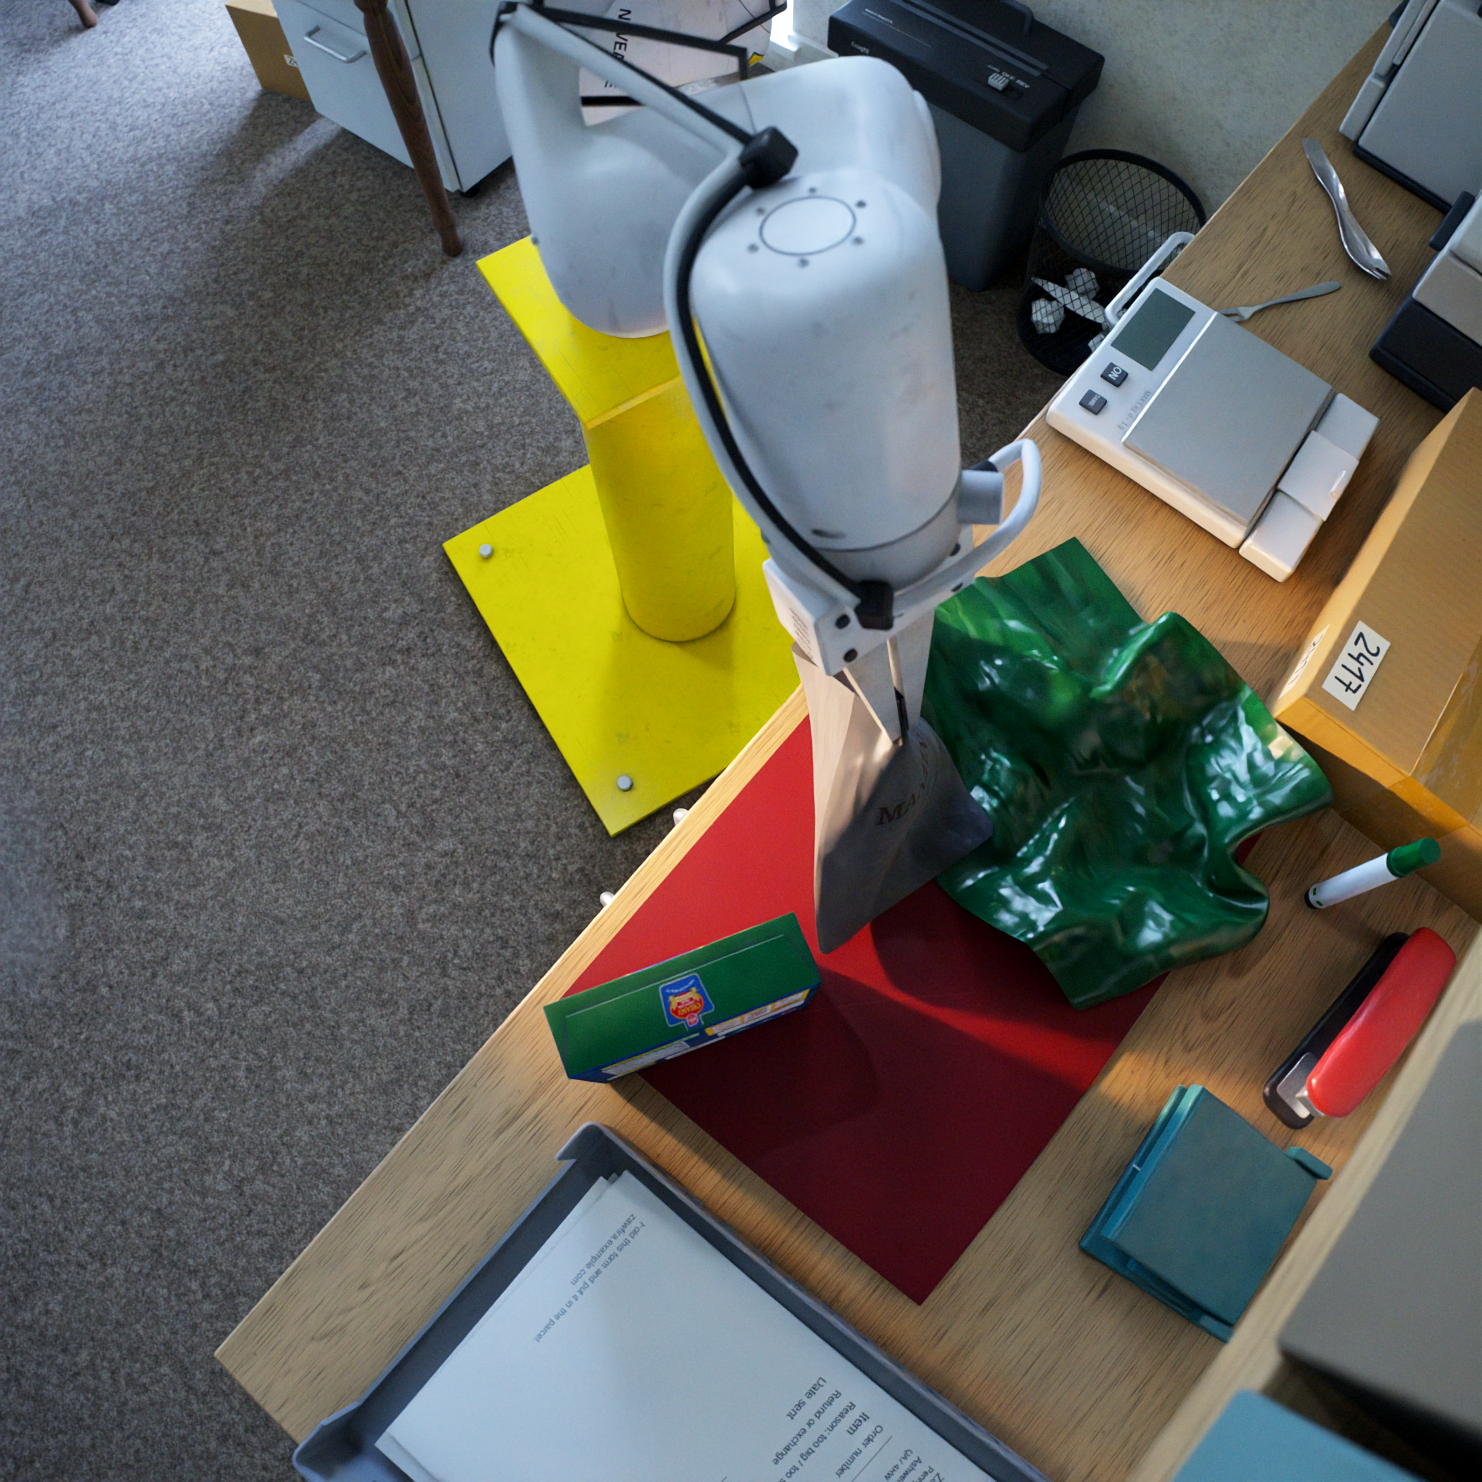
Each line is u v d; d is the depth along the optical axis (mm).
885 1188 616
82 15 1961
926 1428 566
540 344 918
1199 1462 168
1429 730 605
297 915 1411
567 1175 616
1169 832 667
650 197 330
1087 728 671
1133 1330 589
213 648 1530
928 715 673
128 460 1635
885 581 385
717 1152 625
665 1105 633
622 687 1491
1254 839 677
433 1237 609
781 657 1502
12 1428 1198
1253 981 650
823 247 289
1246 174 1417
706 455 1113
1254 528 722
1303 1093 589
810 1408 571
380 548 1575
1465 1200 156
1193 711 691
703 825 684
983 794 681
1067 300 1626
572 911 1412
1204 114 1385
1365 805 651
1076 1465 565
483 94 1608
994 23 1391
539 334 922
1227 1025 642
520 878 1426
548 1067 640
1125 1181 605
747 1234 610
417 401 1654
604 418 901
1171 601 729
